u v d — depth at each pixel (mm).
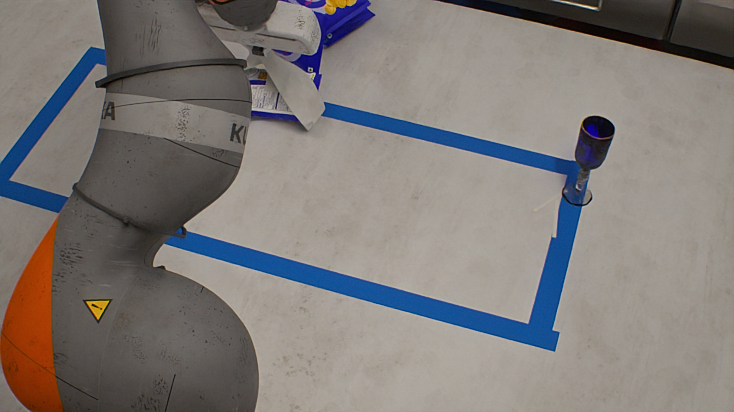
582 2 1900
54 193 1528
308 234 1487
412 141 1629
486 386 1313
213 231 1485
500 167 1594
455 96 1708
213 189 866
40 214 1498
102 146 847
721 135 1663
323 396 1297
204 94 837
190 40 843
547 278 1441
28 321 835
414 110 1680
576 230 1506
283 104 1626
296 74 1617
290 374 1318
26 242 1459
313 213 1516
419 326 1378
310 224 1500
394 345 1355
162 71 828
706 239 1500
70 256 833
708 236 1505
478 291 1422
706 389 1314
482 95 1712
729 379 1325
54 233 851
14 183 1541
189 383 817
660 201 1553
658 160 1616
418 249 1473
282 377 1315
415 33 1825
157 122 826
